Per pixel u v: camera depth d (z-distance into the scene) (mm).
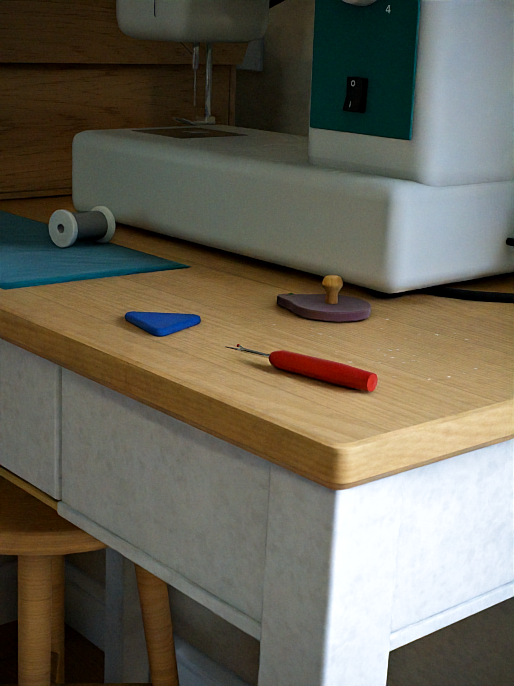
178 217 879
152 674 1280
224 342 630
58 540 1072
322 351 622
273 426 509
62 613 1394
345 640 528
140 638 1581
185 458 595
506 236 791
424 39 708
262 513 554
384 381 574
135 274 788
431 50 709
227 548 578
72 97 1096
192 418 552
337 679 531
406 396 552
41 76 1070
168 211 888
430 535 565
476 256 774
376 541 526
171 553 616
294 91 1286
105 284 754
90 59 1087
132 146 915
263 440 514
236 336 644
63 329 640
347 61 754
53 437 690
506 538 610
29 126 1073
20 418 718
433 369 599
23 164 1078
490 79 743
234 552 574
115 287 747
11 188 1076
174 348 614
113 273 777
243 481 561
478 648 1191
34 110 1073
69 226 844
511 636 1155
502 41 743
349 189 741
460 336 668
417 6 703
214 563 588
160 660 1269
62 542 1074
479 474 581
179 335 640
